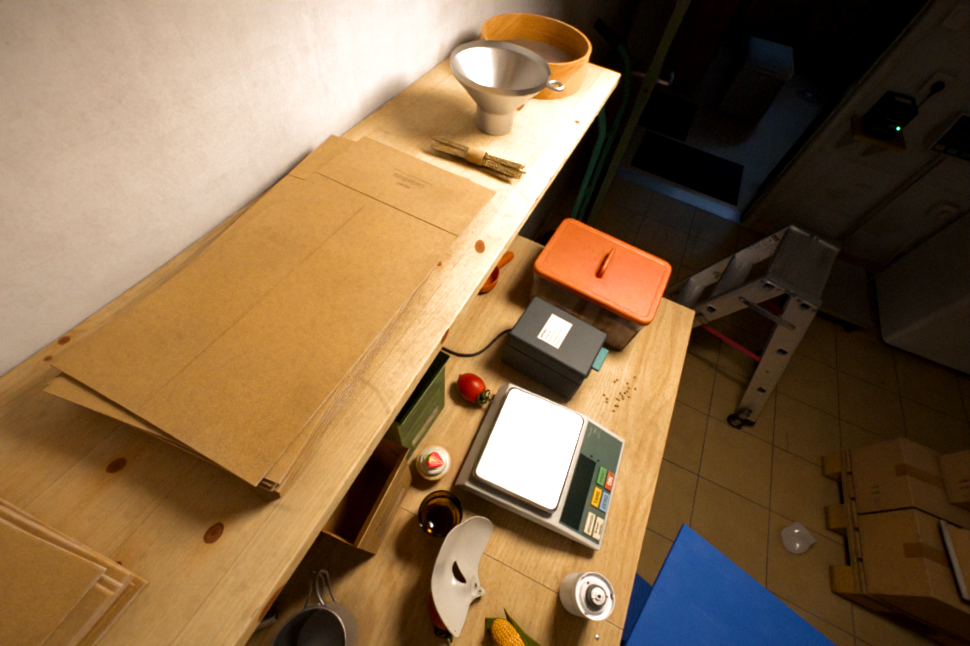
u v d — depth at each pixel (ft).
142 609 0.766
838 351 7.453
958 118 6.263
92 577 0.717
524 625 2.162
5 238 0.874
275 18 1.197
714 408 6.455
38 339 1.004
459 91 1.958
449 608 1.958
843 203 7.993
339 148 1.465
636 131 10.883
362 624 2.077
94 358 0.924
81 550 0.759
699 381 6.703
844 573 5.110
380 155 1.460
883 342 7.717
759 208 8.698
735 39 15.490
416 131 1.729
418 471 2.533
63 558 0.727
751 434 6.281
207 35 1.053
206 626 0.763
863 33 13.994
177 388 0.909
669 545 5.237
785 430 6.396
